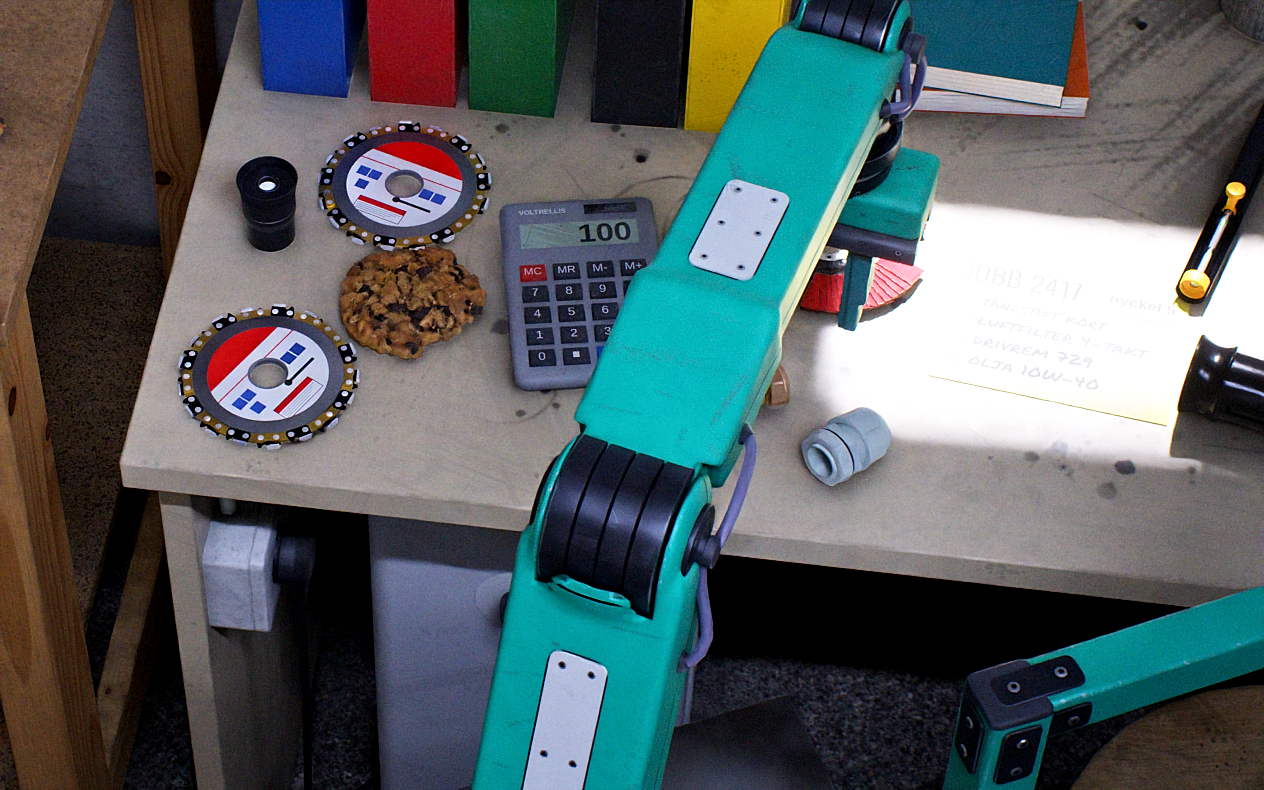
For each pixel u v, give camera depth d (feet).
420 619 7.453
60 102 6.377
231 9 8.321
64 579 7.083
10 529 6.692
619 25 6.723
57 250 8.938
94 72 8.596
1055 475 6.281
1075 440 6.337
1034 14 6.942
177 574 6.892
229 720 7.502
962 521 6.215
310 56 6.955
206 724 7.347
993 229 6.715
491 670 7.568
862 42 5.394
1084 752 8.704
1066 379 6.435
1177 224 6.706
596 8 6.693
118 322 8.754
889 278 6.591
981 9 6.958
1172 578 6.108
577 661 4.883
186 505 6.688
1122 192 6.771
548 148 6.917
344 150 6.915
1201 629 4.825
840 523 6.223
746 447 4.891
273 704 8.212
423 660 7.584
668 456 4.818
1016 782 4.869
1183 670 4.797
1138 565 6.131
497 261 6.706
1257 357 6.285
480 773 5.041
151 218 9.026
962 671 8.892
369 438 6.405
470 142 6.937
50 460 6.814
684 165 6.869
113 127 8.755
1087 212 6.737
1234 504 6.219
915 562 6.196
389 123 6.984
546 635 4.893
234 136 6.975
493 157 6.905
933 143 6.886
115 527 9.330
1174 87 6.970
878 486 6.279
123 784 8.087
